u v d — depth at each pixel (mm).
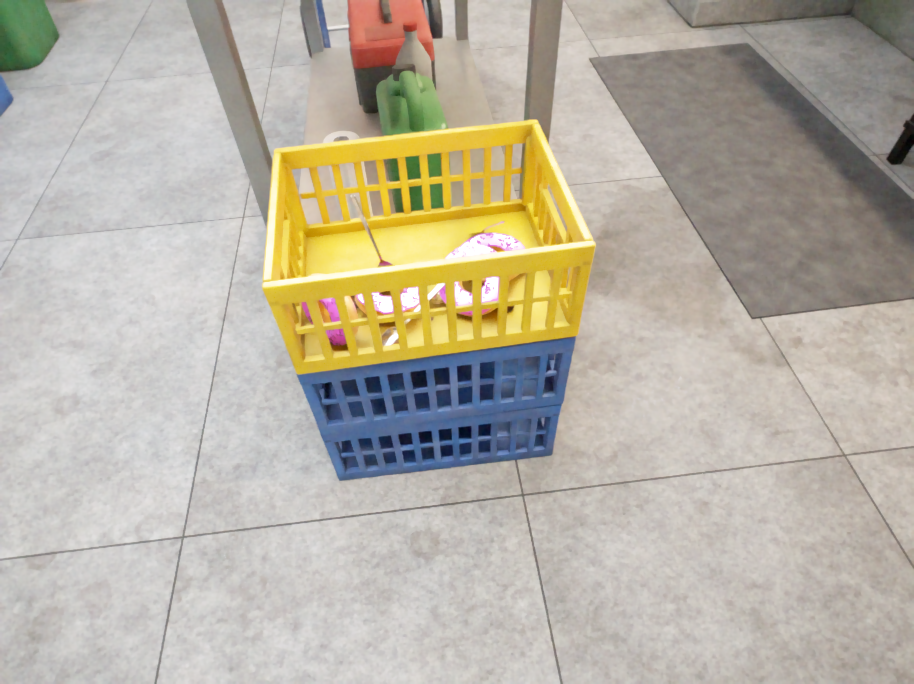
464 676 864
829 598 916
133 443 1141
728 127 1787
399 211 1242
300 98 2005
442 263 690
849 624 891
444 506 1035
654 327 1287
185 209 1622
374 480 1073
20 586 971
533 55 848
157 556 995
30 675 884
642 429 1122
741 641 881
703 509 1016
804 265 1389
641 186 1618
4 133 1921
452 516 1023
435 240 966
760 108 1851
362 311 867
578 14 2375
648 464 1074
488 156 920
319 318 727
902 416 1121
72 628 925
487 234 915
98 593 959
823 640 878
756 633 887
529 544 987
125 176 1736
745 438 1102
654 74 2018
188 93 2055
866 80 1952
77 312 1378
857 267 1378
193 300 1390
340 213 1118
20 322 1363
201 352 1285
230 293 1401
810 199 1548
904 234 1447
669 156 1698
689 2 2245
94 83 2129
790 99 1880
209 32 775
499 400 930
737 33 2213
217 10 757
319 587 953
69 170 1767
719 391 1172
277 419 1165
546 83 882
